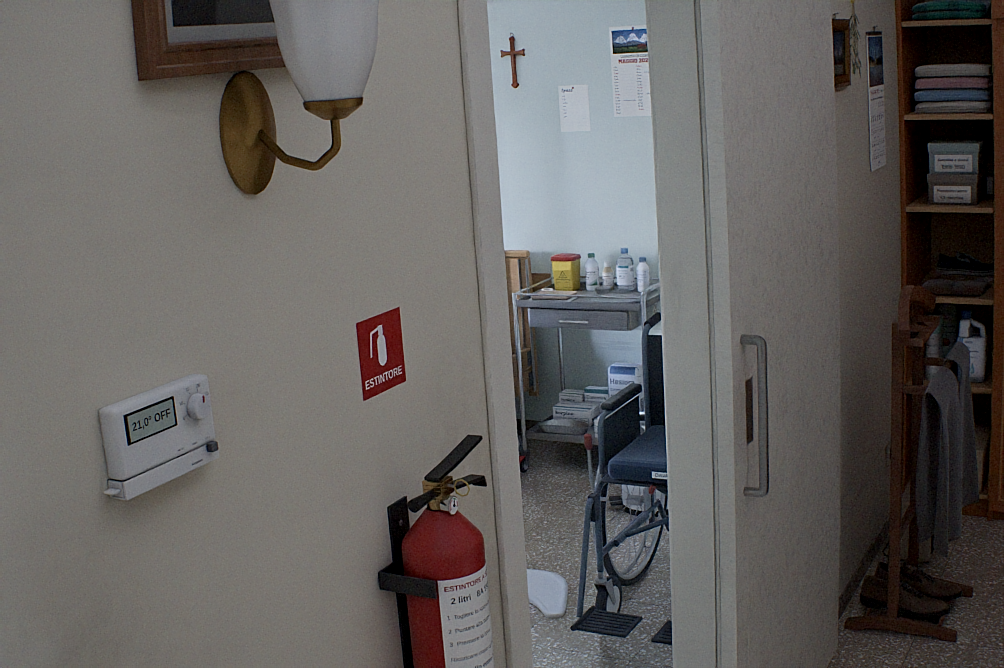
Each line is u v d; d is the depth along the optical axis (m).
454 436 1.794
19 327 1.102
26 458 1.115
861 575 4.269
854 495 4.118
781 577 3.151
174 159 1.269
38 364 1.124
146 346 1.248
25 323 1.108
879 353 4.355
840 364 3.833
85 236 1.167
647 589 4.368
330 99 1.273
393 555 1.663
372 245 1.592
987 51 4.813
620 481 3.940
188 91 1.280
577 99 5.717
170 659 1.294
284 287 1.440
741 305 2.735
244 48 1.333
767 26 2.834
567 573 4.557
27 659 1.120
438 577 1.601
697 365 2.757
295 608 1.484
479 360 1.847
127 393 1.227
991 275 4.922
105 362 1.199
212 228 1.326
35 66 1.099
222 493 1.361
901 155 4.539
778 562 3.116
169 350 1.278
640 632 4.047
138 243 1.231
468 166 1.792
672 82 2.632
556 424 5.730
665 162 2.682
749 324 2.793
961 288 4.591
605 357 5.961
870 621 3.887
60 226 1.139
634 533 4.116
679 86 2.627
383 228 1.612
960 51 4.864
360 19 1.248
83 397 1.175
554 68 5.736
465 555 1.604
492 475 1.897
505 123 5.920
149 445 1.224
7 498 1.097
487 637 1.653
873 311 4.232
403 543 1.633
